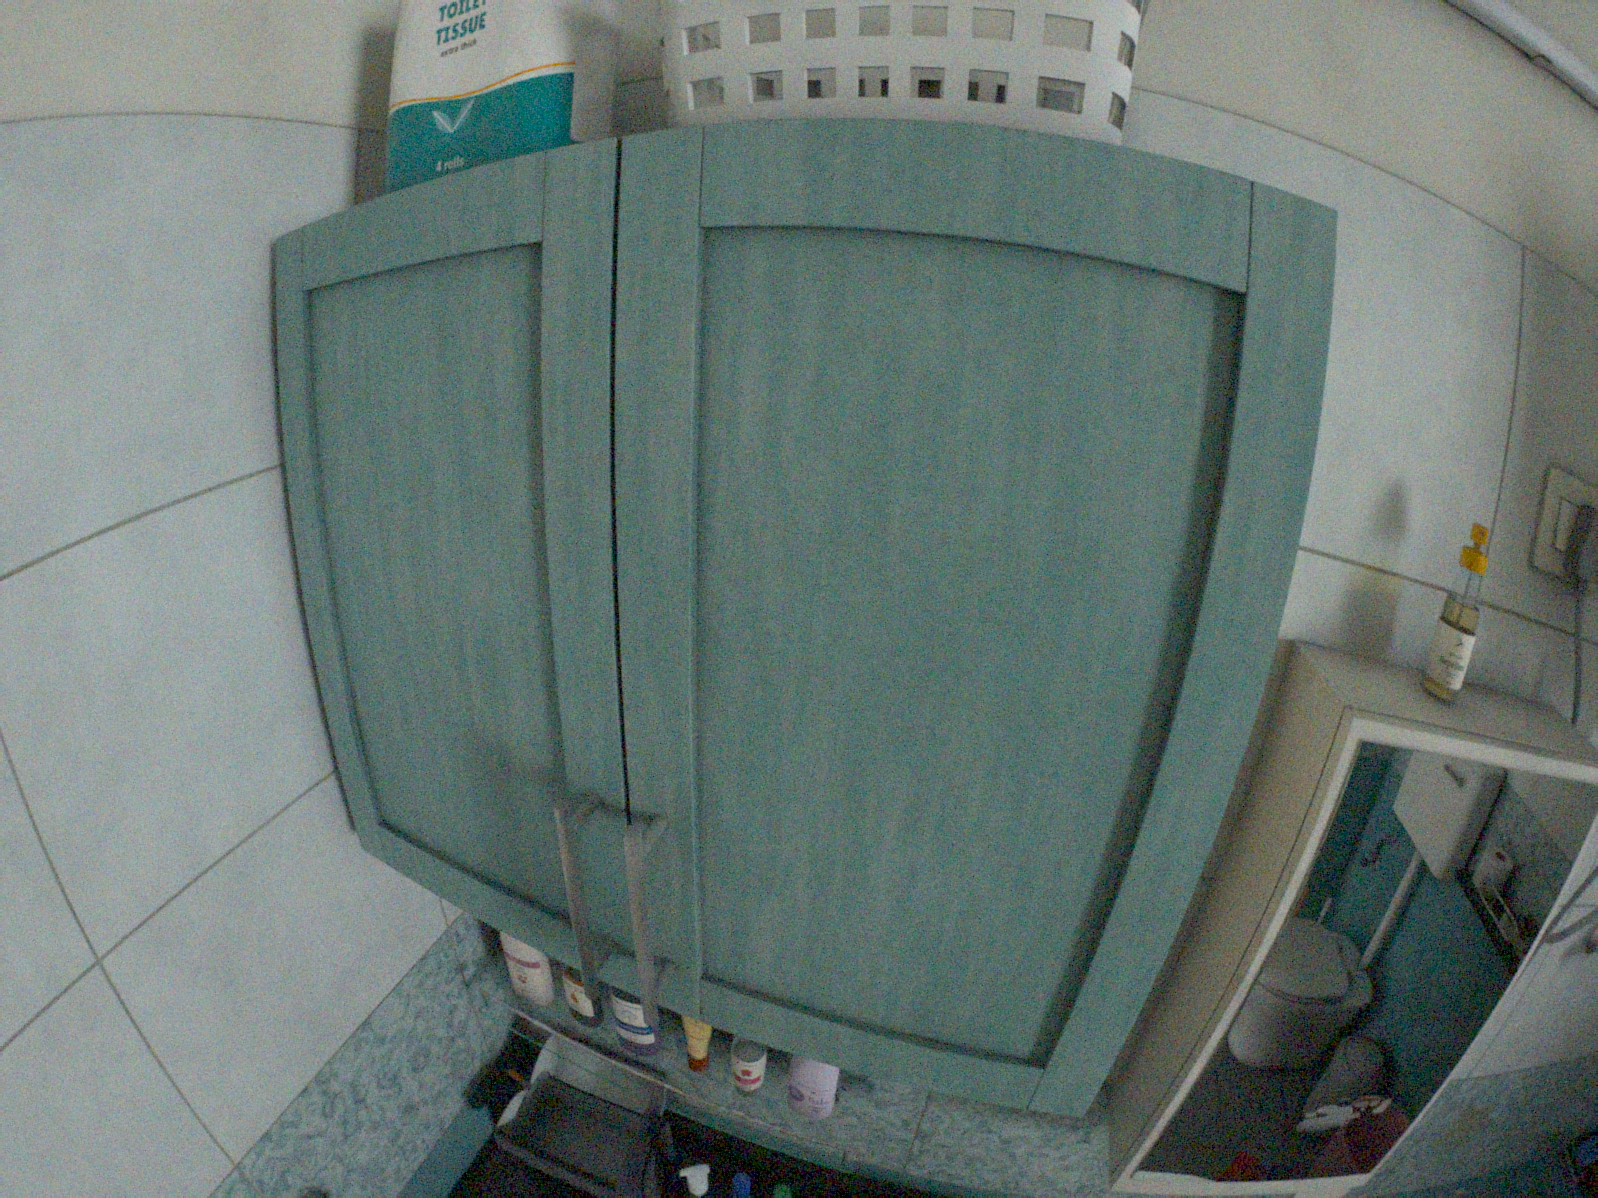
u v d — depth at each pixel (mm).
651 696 408
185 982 407
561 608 411
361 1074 643
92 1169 246
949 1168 800
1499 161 255
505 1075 969
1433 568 391
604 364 351
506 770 490
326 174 470
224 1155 413
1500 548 354
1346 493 411
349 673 534
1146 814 328
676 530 368
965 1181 801
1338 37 293
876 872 405
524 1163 878
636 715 417
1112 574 307
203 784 446
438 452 419
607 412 360
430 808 547
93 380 294
